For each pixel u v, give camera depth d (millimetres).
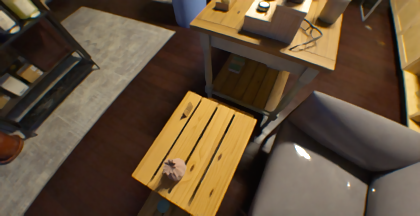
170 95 1554
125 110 1502
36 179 1240
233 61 1347
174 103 1512
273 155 864
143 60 1777
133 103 1533
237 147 603
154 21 2107
